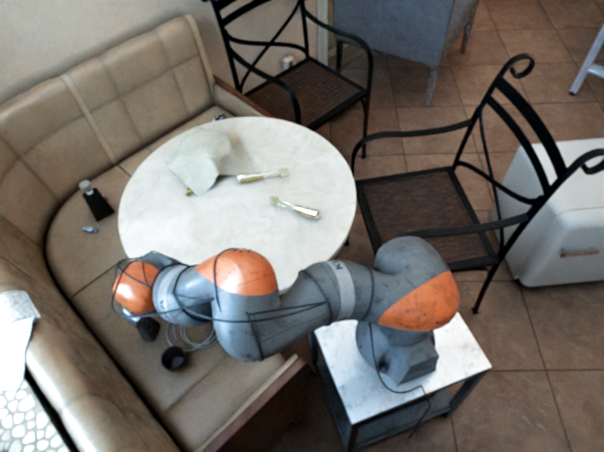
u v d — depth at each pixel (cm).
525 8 352.8
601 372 185.8
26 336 109.7
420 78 305.2
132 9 186.4
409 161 260.0
